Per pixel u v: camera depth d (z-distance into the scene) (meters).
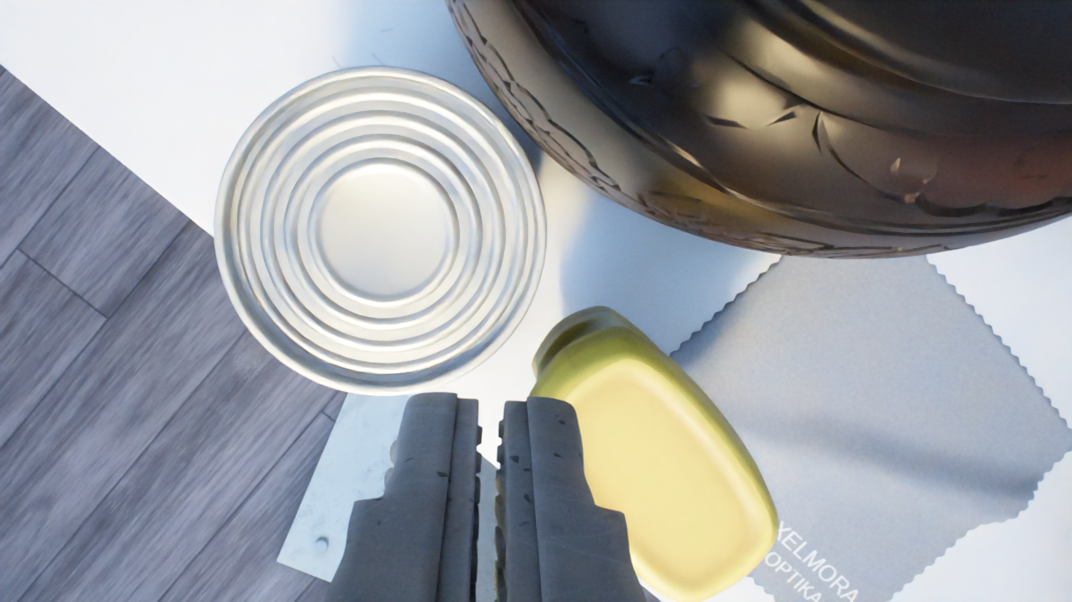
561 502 0.105
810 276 0.361
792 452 0.364
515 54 0.164
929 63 0.120
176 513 1.276
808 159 0.147
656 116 0.150
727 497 0.217
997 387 0.372
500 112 0.345
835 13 0.118
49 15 0.330
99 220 1.214
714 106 0.144
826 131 0.143
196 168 0.341
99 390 1.245
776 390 0.366
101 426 1.252
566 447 0.122
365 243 0.234
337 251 0.234
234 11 0.334
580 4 0.143
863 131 0.143
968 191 0.150
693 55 0.140
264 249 0.232
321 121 0.229
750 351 0.363
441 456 0.115
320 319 0.236
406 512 0.101
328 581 1.303
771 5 0.130
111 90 0.335
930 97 0.139
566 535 0.099
